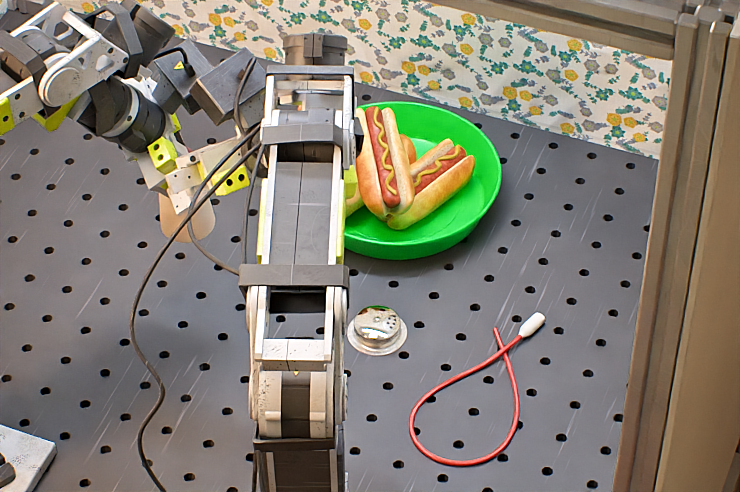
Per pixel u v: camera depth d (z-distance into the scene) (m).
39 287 2.276
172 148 1.949
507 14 1.086
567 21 1.074
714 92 1.067
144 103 1.936
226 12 2.536
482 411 2.138
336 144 1.679
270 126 1.688
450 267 2.304
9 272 2.294
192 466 2.086
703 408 1.483
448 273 2.287
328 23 2.480
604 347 2.203
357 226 2.339
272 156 1.686
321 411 1.607
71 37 1.888
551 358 2.192
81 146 2.450
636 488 1.350
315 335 2.219
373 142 2.302
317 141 1.675
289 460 1.709
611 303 2.251
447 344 2.208
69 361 2.205
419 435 2.114
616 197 2.376
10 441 2.089
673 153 1.110
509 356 2.194
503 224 2.344
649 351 1.238
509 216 2.354
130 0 1.870
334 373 1.610
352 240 2.276
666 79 2.329
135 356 2.199
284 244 1.632
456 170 2.350
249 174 1.878
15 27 2.623
